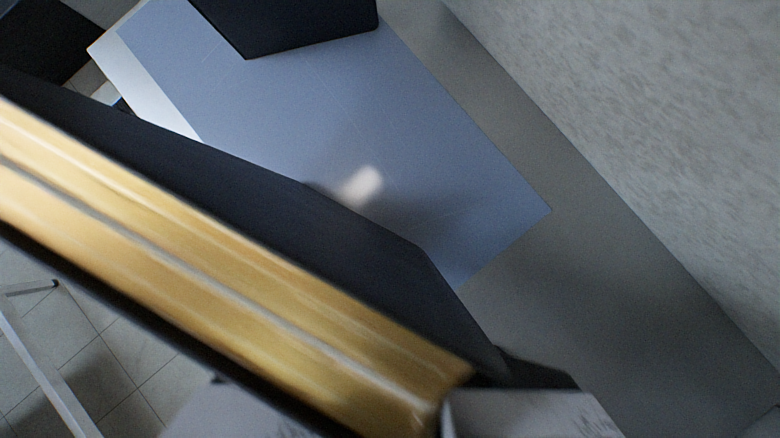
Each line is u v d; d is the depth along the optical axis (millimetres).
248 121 291
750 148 157
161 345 1225
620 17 165
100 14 513
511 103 277
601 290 266
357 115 284
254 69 293
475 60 281
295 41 279
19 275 1279
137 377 1227
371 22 273
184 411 60
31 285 1173
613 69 190
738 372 256
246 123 291
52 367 1055
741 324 253
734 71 140
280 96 290
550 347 267
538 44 226
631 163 232
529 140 275
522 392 65
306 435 55
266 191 97
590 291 266
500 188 273
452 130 278
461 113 278
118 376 1233
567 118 256
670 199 224
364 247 90
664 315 262
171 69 298
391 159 280
